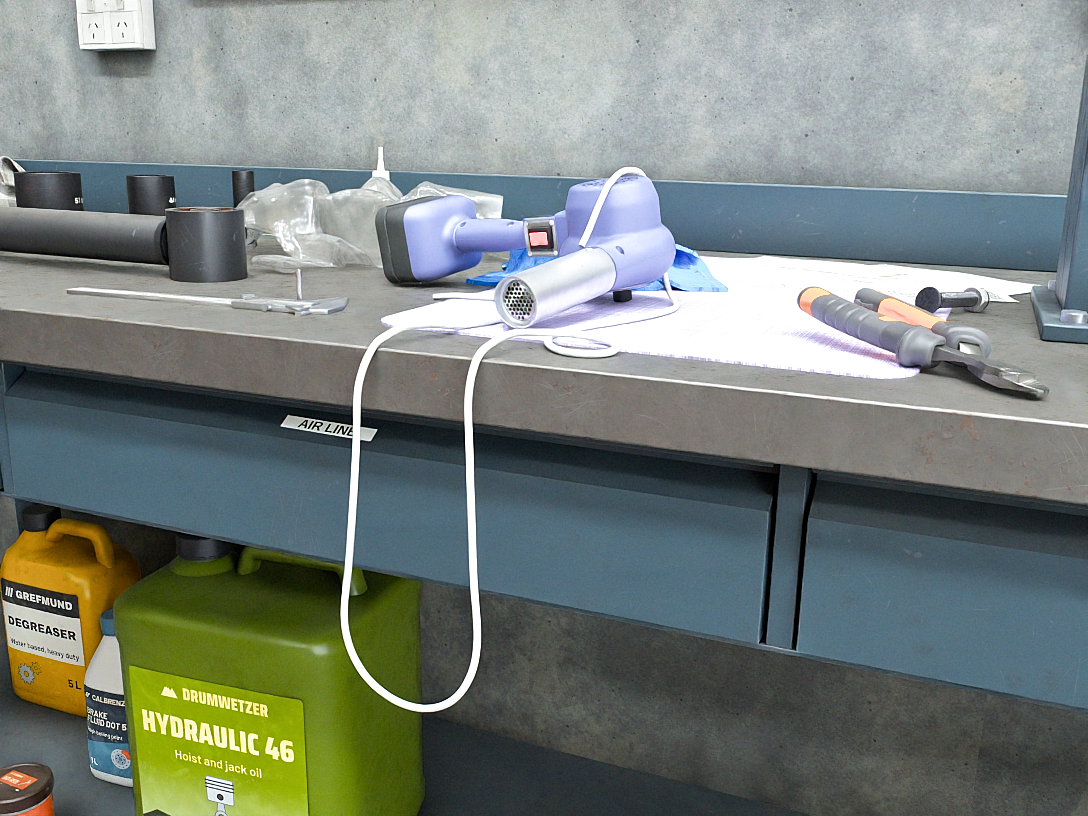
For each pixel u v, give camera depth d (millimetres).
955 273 1037
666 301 818
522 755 1422
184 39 1479
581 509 647
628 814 1301
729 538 613
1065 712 1213
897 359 586
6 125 1648
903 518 578
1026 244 1088
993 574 558
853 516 586
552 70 1279
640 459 647
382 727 1160
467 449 601
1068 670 554
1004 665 567
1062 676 556
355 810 1117
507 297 688
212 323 694
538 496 657
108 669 1299
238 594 1123
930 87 1119
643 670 1421
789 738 1359
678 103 1228
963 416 503
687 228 1225
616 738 1463
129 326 699
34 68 1599
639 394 566
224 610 1089
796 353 624
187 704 1098
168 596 1118
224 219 879
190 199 1499
